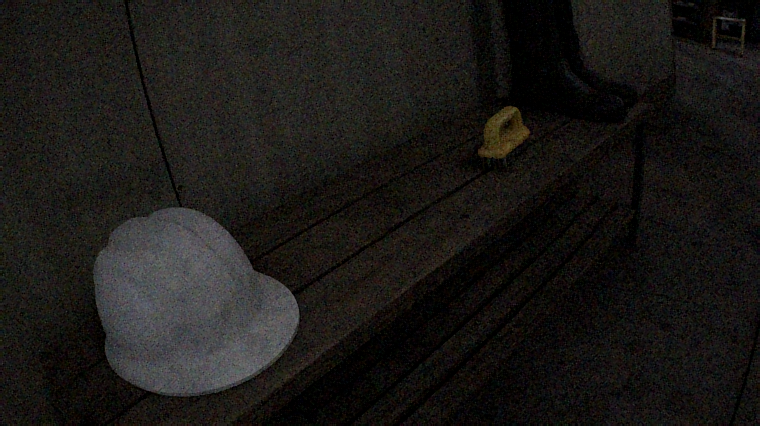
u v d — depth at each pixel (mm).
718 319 1013
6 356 556
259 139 772
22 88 454
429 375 880
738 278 1114
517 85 1080
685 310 1063
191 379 490
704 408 829
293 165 839
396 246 661
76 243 606
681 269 1189
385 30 866
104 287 485
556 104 1021
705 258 1209
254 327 534
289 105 788
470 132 979
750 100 2585
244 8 654
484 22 1056
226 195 766
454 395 834
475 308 1018
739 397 832
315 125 841
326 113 848
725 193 1492
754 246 1214
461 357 906
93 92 542
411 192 786
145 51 573
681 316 1050
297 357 516
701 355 940
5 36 409
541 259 1110
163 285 467
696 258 1216
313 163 869
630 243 1318
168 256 479
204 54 643
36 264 564
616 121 966
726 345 942
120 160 615
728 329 979
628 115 997
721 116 2231
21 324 567
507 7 961
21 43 427
